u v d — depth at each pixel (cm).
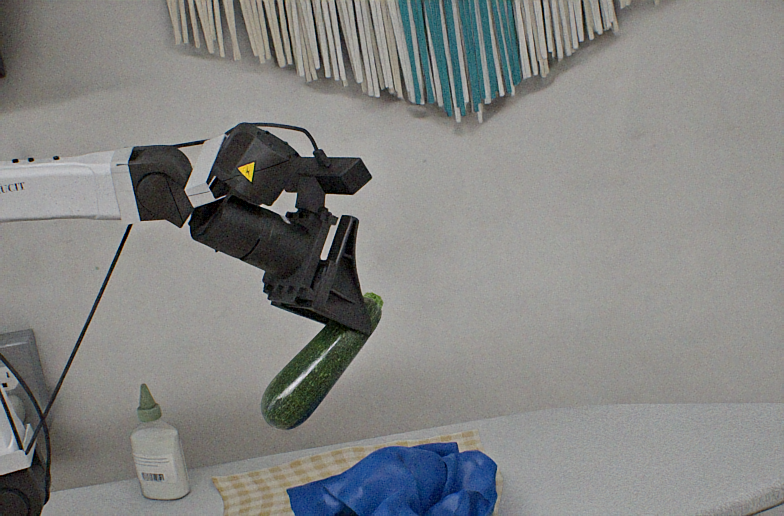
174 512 233.0
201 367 252.9
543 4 239.1
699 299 254.1
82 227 246.7
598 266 252.0
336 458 239.8
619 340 255.1
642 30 243.5
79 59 240.6
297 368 212.0
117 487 242.1
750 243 252.3
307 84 243.0
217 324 251.3
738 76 245.8
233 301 250.6
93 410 253.7
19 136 242.9
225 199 203.3
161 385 253.3
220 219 203.3
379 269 250.4
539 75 244.4
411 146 246.1
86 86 241.6
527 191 248.6
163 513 233.2
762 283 253.9
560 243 250.8
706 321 255.0
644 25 243.3
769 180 250.0
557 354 255.1
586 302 253.3
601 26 240.5
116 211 202.9
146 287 249.4
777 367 257.4
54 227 246.5
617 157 248.0
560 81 244.7
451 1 238.2
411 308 252.2
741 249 252.4
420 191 247.8
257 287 250.2
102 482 256.7
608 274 252.4
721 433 230.1
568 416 241.1
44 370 251.8
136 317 250.5
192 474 242.2
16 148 243.3
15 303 249.0
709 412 235.9
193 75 241.9
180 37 238.2
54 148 243.6
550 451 232.7
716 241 251.9
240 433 255.8
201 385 253.6
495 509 220.7
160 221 247.0
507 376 255.6
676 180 249.3
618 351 255.5
